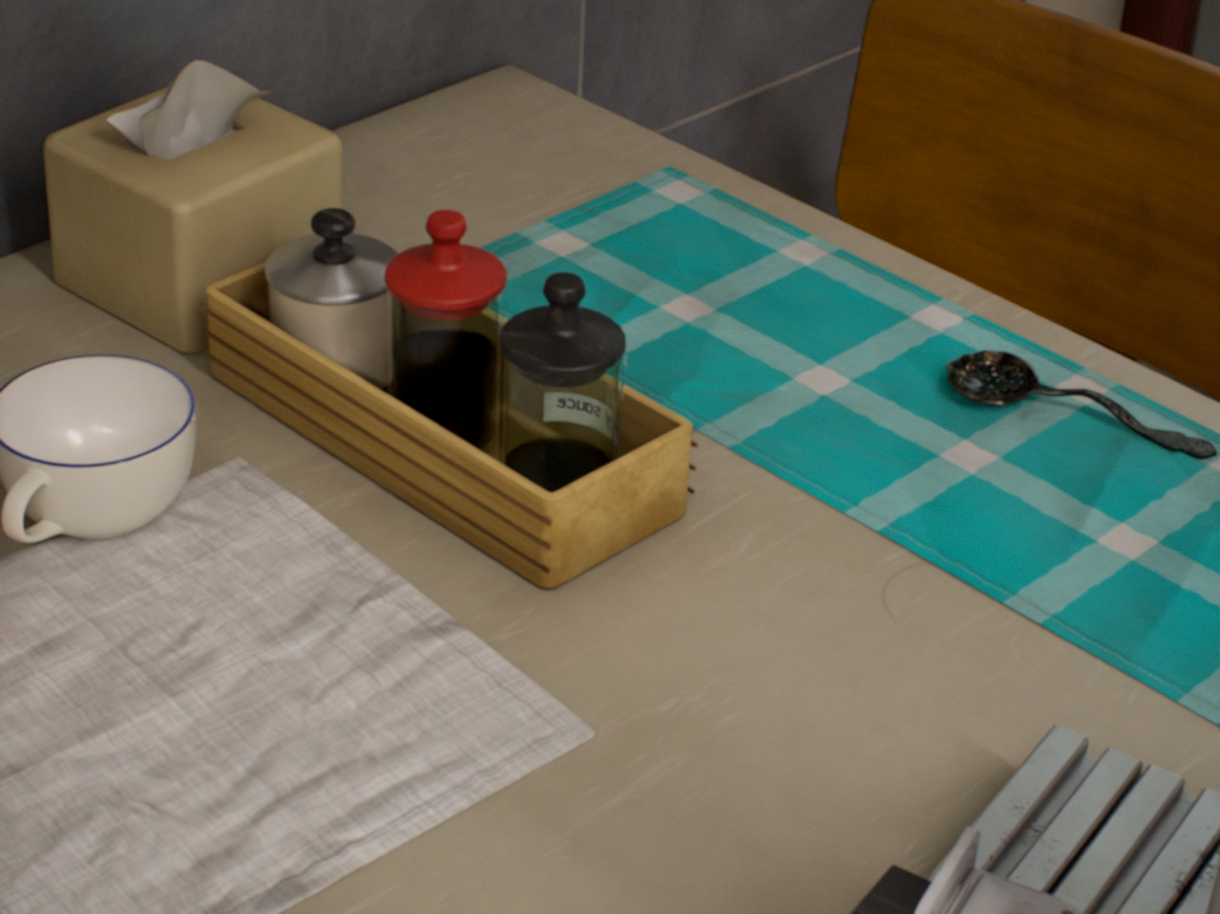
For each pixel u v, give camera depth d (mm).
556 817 997
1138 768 975
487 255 1172
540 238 1392
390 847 977
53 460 1167
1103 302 1567
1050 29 1532
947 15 1566
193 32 1392
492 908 953
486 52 1574
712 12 1721
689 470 1207
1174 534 1177
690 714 1054
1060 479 1212
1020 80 1554
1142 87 1506
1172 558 1161
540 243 1387
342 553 1138
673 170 1468
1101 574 1148
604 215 1418
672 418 1150
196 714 1038
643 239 1396
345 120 1510
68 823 980
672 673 1077
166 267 1253
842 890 968
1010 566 1150
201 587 1112
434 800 1001
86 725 1030
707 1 1712
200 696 1049
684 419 1149
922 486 1202
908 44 1586
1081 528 1178
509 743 1032
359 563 1132
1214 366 1523
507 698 1057
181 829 980
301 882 959
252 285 1250
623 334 1119
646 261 1375
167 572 1120
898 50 1591
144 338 1289
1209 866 927
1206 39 2327
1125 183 1532
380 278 1212
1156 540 1172
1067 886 916
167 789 1000
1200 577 1149
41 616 1089
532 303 1332
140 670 1060
